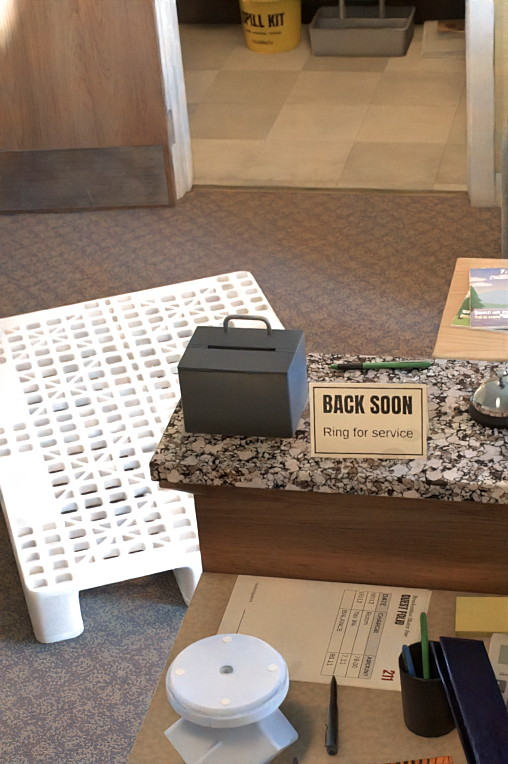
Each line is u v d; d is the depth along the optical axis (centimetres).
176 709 206.0
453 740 222.6
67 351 440.3
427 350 453.7
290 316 475.0
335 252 505.0
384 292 482.2
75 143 528.8
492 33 492.4
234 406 228.0
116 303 459.9
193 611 249.1
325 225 520.4
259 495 247.2
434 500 240.8
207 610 249.1
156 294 462.4
